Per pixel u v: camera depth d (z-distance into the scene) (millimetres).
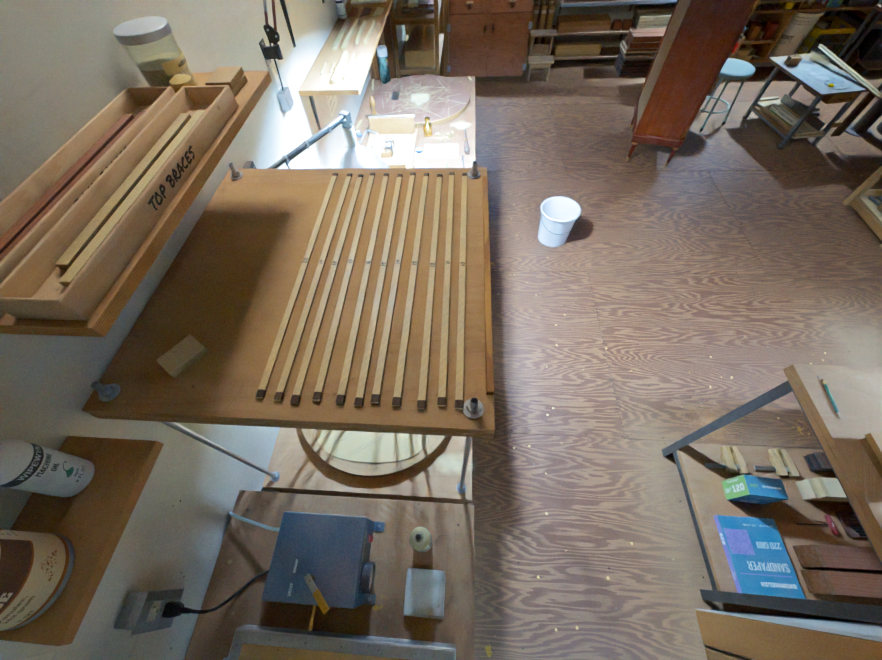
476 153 3426
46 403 564
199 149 577
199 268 774
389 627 875
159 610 739
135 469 558
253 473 1156
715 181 3037
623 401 2040
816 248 2584
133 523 725
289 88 1314
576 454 1896
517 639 1506
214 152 596
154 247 485
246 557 969
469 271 732
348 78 1414
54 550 476
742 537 1521
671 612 1530
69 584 480
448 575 926
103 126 614
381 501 1028
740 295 2395
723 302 2371
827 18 3806
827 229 2679
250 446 1134
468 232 794
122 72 672
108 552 506
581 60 4379
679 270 2535
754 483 1517
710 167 3142
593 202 2967
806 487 1589
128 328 701
